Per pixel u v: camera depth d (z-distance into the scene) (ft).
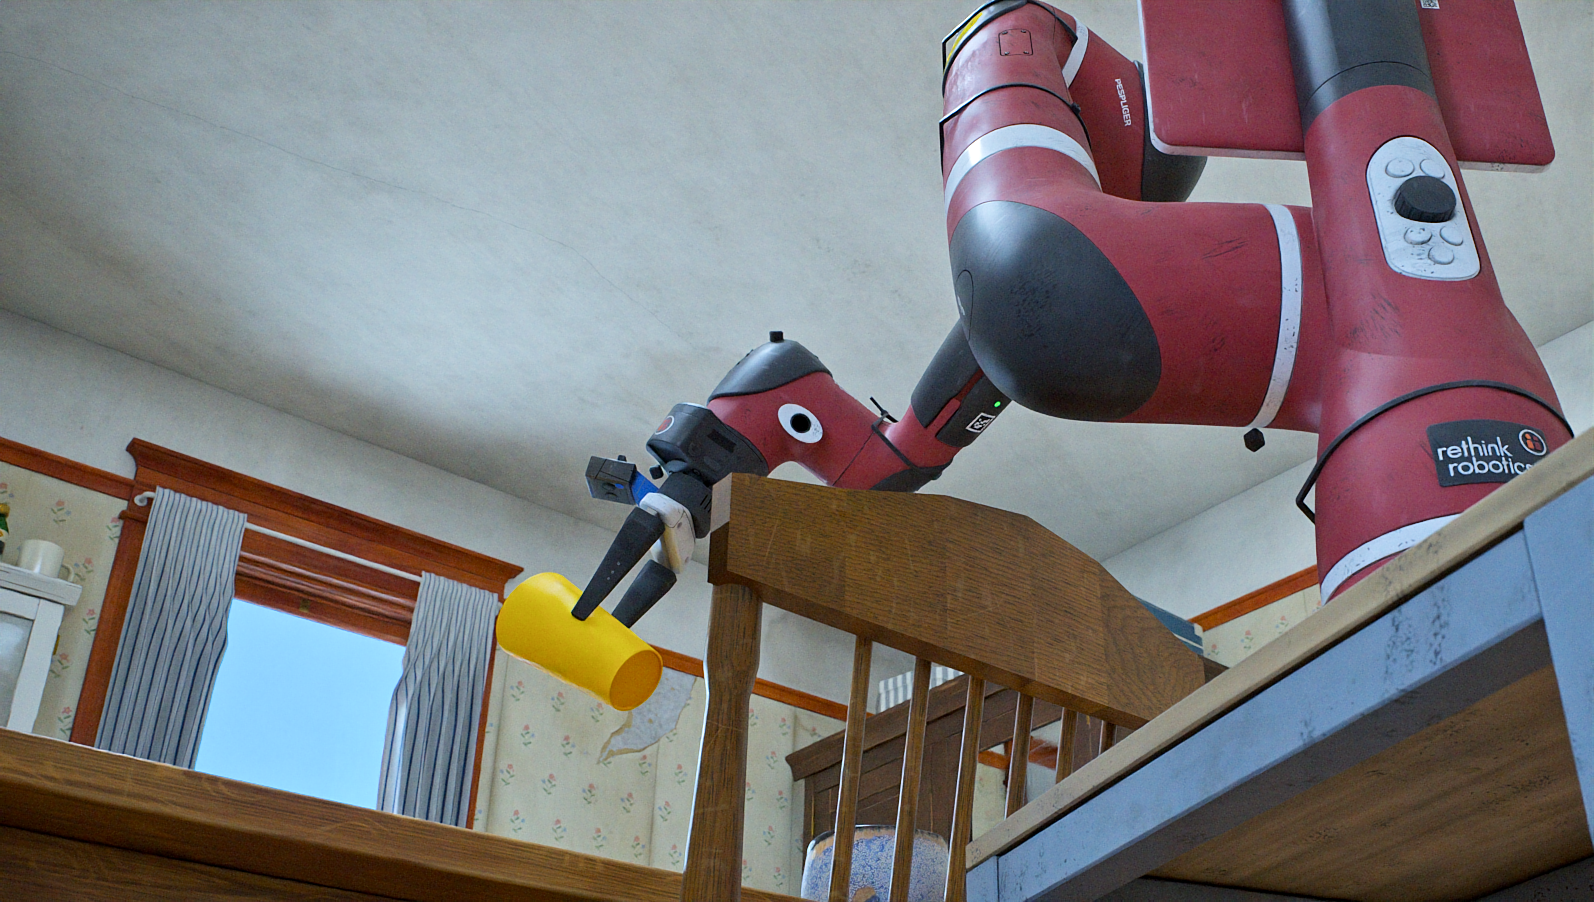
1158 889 2.795
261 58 8.894
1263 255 2.868
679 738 13.738
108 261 10.451
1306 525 13.071
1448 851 2.722
